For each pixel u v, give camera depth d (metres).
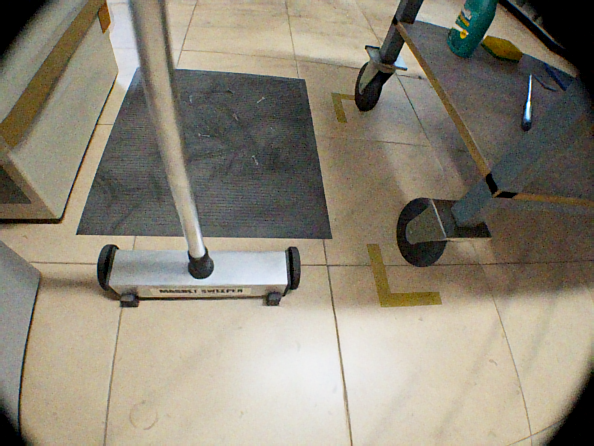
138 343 0.491
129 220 0.600
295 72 0.978
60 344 0.465
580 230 0.836
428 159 0.859
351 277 0.621
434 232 0.535
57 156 0.535
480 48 0.664
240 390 0.482
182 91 0.831
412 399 0.514
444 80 0.526
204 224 0.623
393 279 0.635
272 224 0.652
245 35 1.062
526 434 0.500
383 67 0.743
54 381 0.434
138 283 0.463
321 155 0.792
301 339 0.541
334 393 0.502
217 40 1.015
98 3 0.605
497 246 0.733
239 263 0.509
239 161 0.729
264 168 0.729
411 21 0.646
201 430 0.441
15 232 0.547
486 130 0.464
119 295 0.500
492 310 0.634
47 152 0.500
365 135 0.865
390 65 0.730
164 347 0.496
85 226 0.578
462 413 0.512
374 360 0.541
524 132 0.489
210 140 0.750
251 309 0.554
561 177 0.443
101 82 0.708
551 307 0.665
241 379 0.491
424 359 0.556
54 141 0.520
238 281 0.492
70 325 0.484
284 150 0.772
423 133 0.921
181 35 1.003
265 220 0.653
